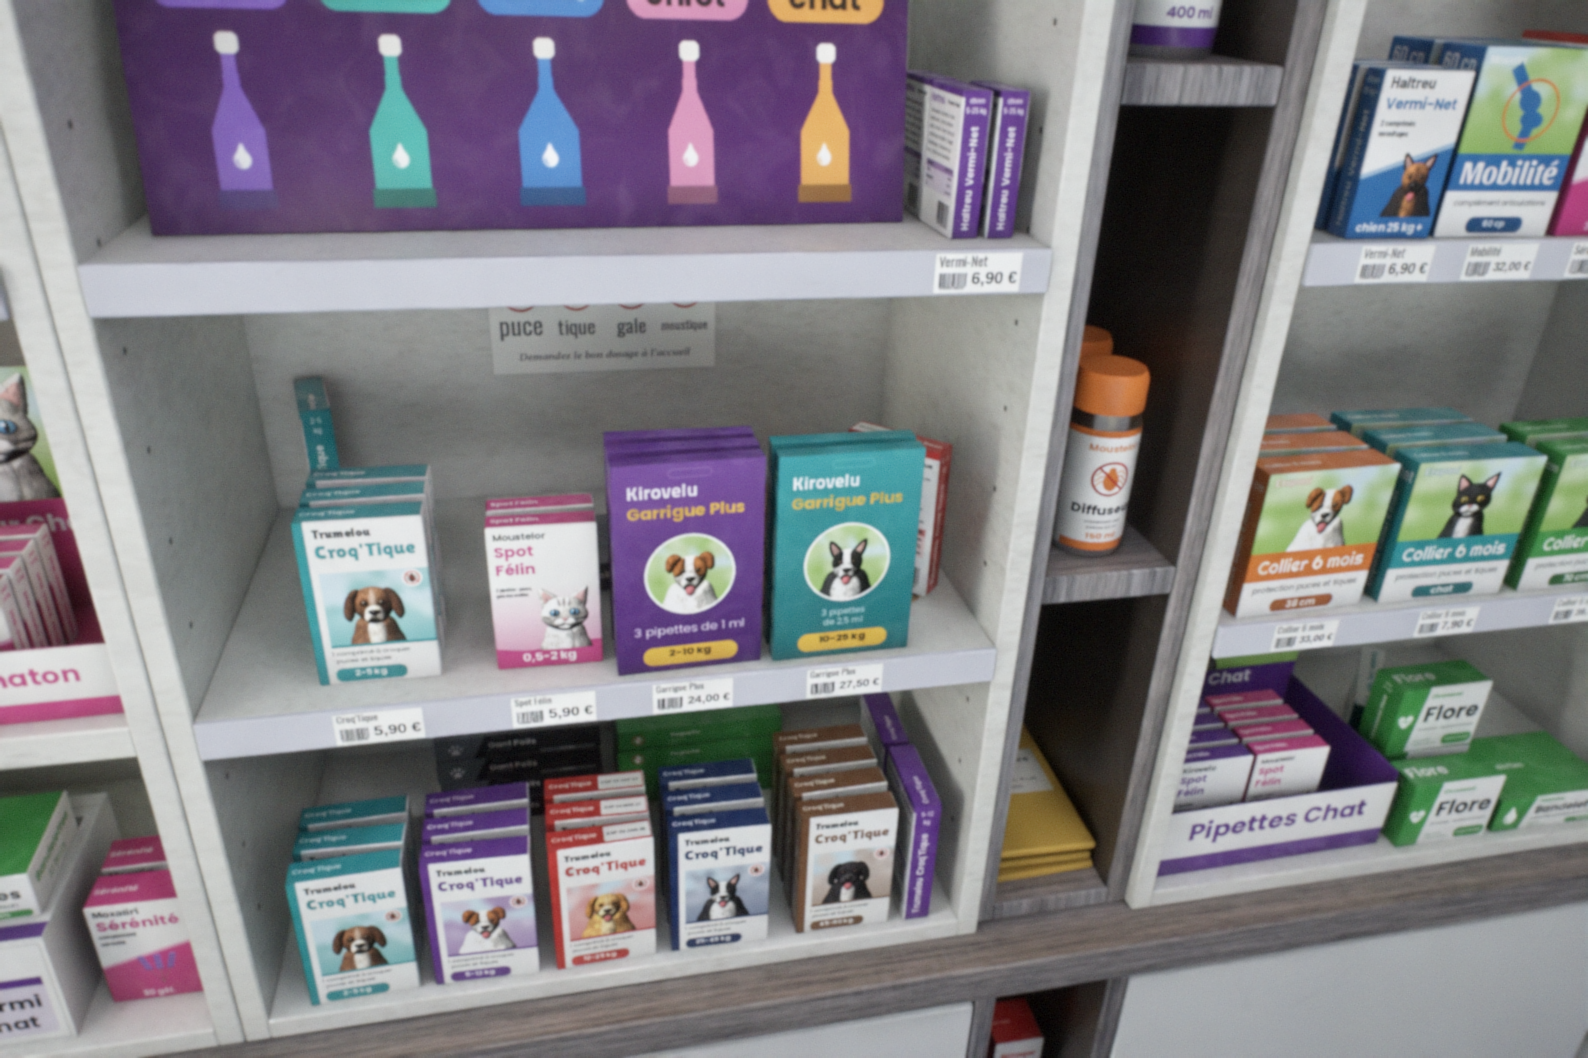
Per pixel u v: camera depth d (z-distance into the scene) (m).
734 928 0.961
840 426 1.124
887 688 0.862
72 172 0.618
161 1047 0.873
